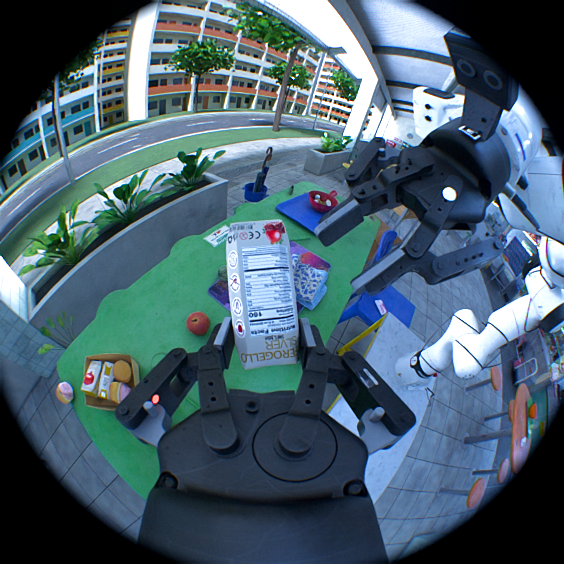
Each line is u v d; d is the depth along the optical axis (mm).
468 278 2645
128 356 347
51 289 554
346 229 132
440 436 867
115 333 412
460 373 336
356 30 845
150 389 64
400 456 403
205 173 1662
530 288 176
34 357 375
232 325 134
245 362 119
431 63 1142
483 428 812
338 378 98
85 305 846
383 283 100
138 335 436
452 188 75
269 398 72
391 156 115
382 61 1880
